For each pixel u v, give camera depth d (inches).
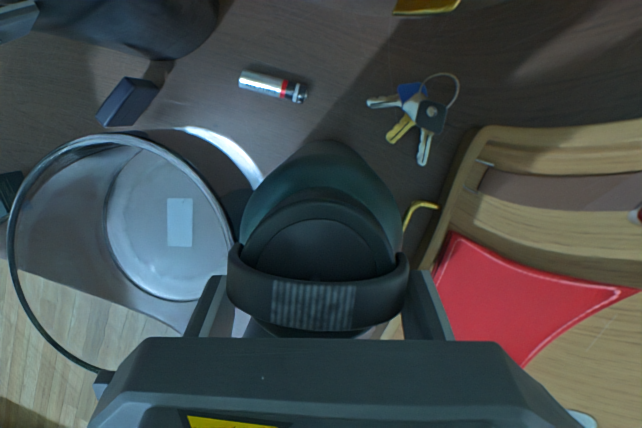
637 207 10.91
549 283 11.41
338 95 12.81
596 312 11.46
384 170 13.12
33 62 15.99
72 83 15.78
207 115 14.56
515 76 10.92
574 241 11.50
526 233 11.70
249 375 4.39
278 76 13.29
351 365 4.18
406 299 6.11
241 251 6.89
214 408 4.26
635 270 11.51
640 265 11.46
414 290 5.77
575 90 10.83
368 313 5.21
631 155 10.86
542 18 10.64
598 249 11.47
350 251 5.93
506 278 11.75
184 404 4.37
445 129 11.75
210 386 4.39
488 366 3.67
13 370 68.78
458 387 3.63
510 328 12.17
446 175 12.27
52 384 66.86
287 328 6.61
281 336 6.69
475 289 12.32
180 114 14.86
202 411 4.30
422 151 12.14
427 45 11.17
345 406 3.86
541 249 11.72
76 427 68.25
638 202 10.93
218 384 4.39
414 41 11.24
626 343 12.09
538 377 12.93
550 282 11.40
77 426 68.10
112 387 5.18
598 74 10.73
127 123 14.91
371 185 7.24
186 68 14.23
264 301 5.56
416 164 12.60
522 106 11.04
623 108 10.82
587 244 11.47
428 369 3.89
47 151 17.11
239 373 4.44
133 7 8.73
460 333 13.00
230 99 14.11
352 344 4.38
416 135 12.24
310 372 4.24
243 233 8.44
